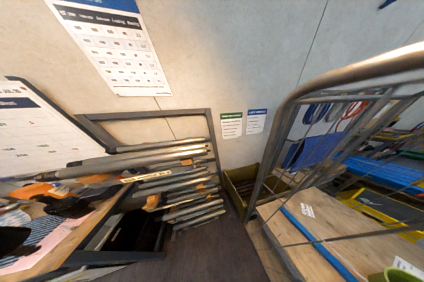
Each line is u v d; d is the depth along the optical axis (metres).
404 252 0.326
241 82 0.611
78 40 0.355
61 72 0.390
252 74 0.601
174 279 0.675
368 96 0.217
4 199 0.528
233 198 1.057
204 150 0.342
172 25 0.398
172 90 0.533
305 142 0.690
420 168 1.616
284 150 1.288
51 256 0.310
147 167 0.804
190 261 0.754
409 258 0.313
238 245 0.827
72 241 0.346
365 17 0.590
